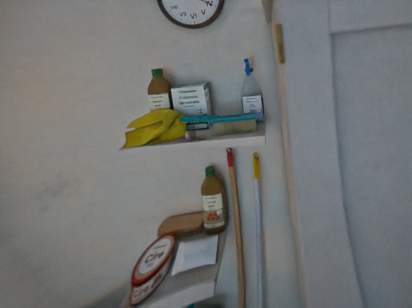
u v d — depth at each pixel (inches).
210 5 32.66
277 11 10.81
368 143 11.43
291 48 10.61
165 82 32.72
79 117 36.66
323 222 11.75
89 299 39.74
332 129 11.08
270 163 36.62
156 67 35.15
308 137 11.18
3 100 36.44
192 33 34.20
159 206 38.31
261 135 27.60
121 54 35.07
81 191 38.16
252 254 38.76
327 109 10.95
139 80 35.54
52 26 34.86
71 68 35.63
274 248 38.49
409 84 10.94
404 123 11.21
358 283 12.33
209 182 34.61
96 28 34.66
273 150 36.30
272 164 36.63
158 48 34.73
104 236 38.94
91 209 38.48
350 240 12.13
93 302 39.78
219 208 34.89
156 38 34.52
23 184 37.97
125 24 34.41
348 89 11.09
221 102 35.54
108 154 37.37
